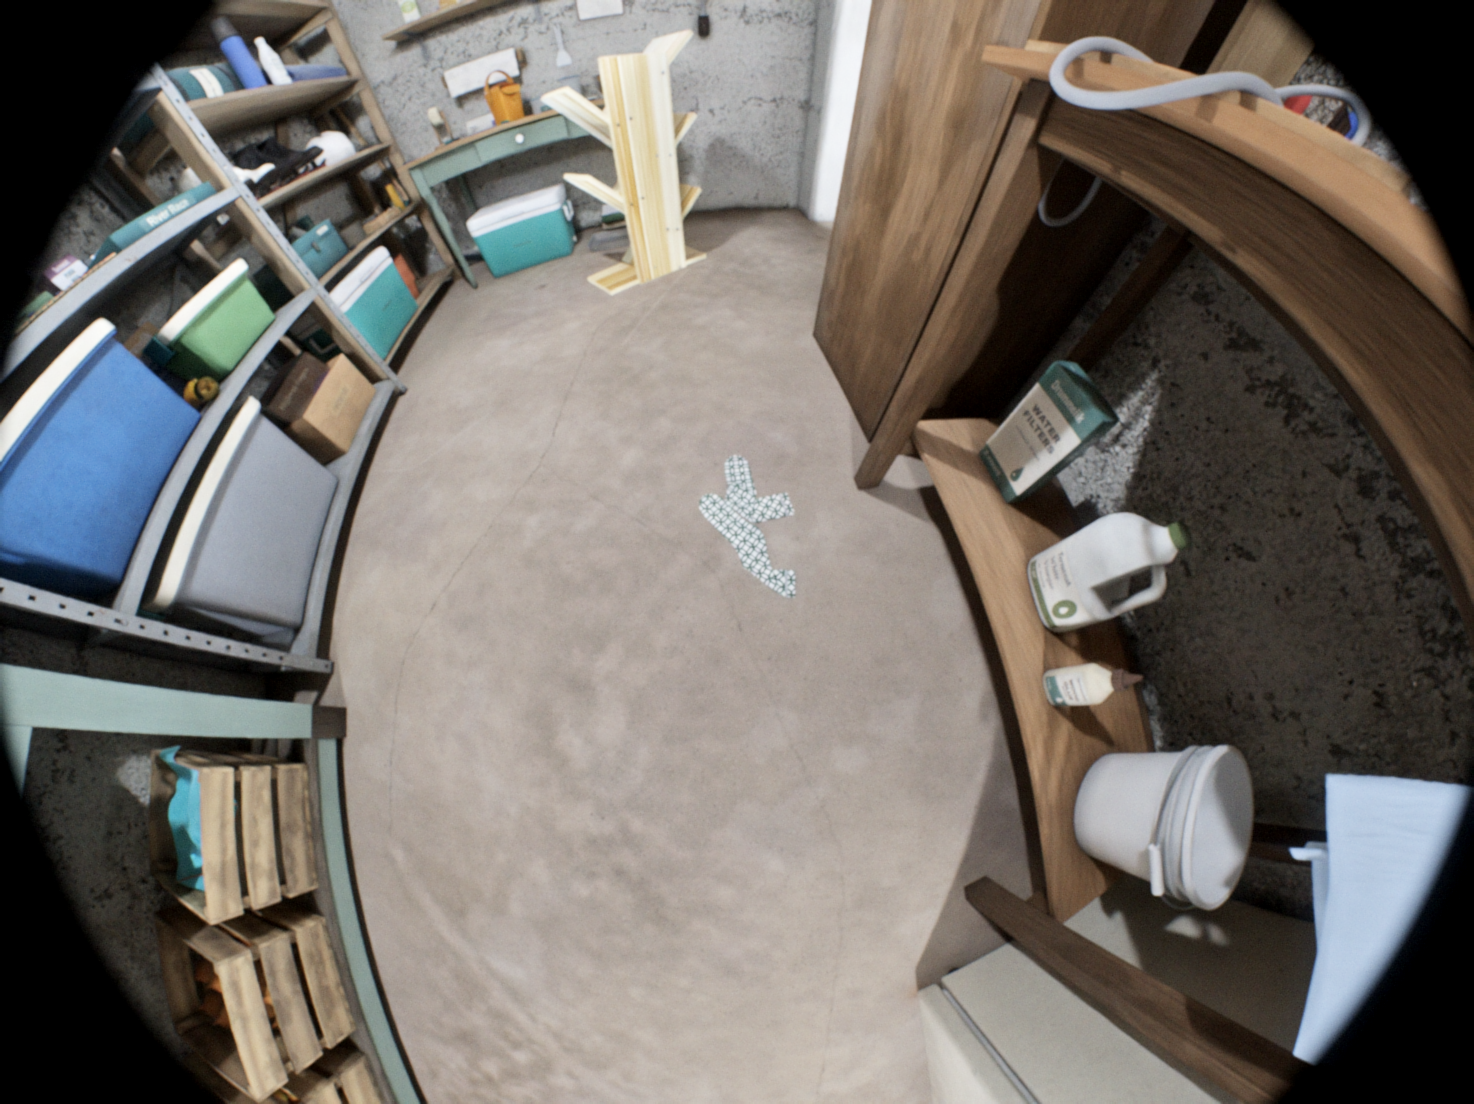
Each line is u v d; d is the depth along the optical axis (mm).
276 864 253
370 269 803
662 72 582
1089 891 329
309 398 687
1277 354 172
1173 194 93
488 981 382
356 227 689
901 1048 342
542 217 1224
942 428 706
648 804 604
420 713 634
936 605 776
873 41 293
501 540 817
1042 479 545
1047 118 144
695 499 869
